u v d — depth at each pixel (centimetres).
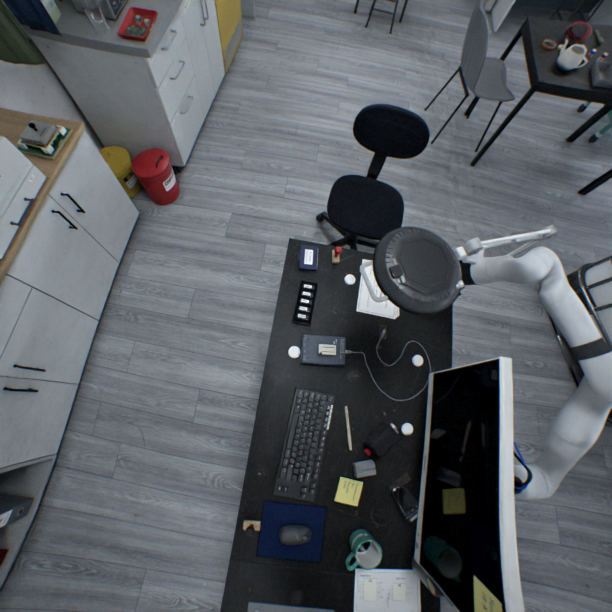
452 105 261.8
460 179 232.2
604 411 66.0
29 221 107.1
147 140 182.1
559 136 262.6
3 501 129.0
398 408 101.4
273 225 204.3
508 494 53.1
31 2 108.9
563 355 191.4
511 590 48.2
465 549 58.7
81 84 148.3
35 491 136.8
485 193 230.1
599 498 164.0
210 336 178.1
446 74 276.9
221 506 149.8
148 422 160.1
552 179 243.4
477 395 67.1
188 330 178.1
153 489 149.4
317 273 114.6
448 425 76.4
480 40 171.4
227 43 223.0
